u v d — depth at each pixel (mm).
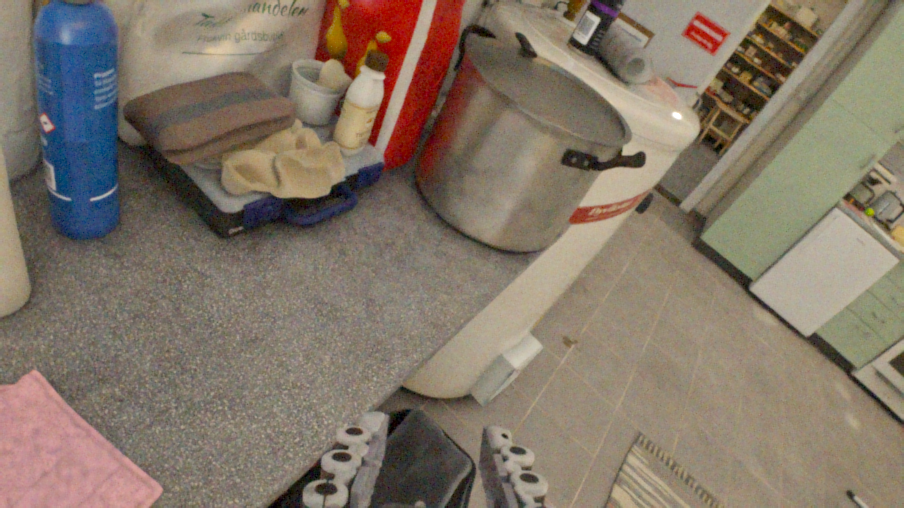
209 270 544
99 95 403
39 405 357
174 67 587
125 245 517
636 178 1051
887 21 2444
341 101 785
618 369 2186
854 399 3006
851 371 3197
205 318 500
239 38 636
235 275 555
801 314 3207
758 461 2136
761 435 2286
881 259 2805
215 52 626
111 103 423
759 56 5667
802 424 2514
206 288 526
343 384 516
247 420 445
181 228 568
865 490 2331
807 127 2832
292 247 623
